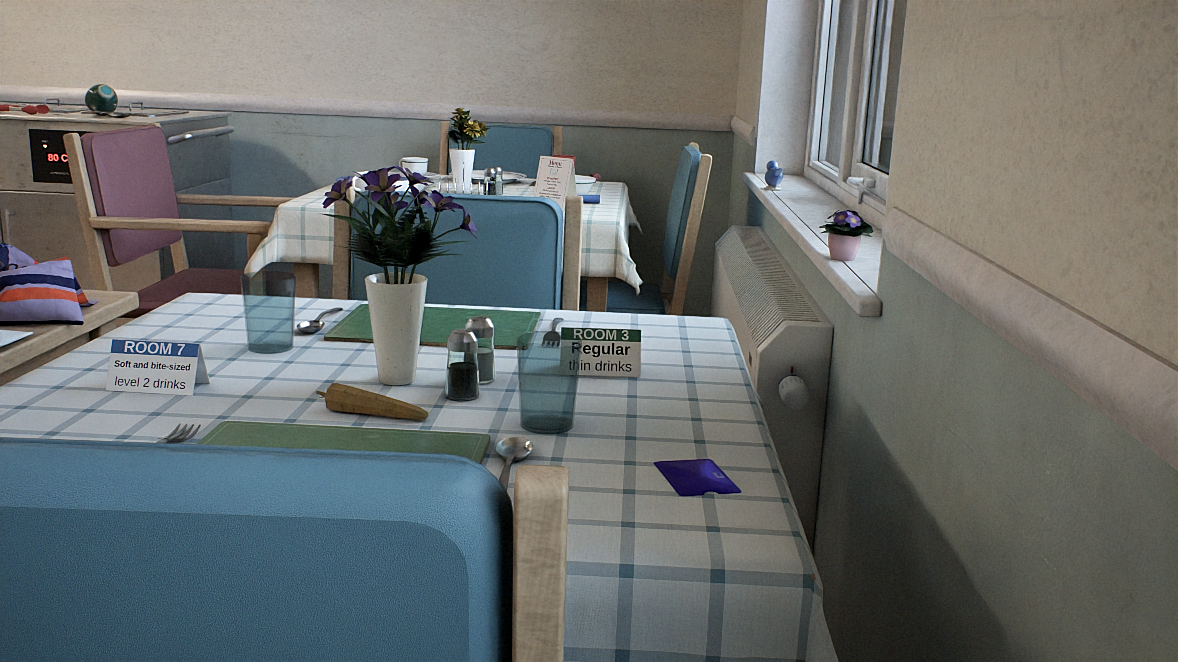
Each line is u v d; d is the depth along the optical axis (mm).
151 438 1110
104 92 3531
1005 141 1060
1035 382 953
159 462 648
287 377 1334
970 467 1120
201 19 4069
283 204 2810
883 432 1502
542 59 4048
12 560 652
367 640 671
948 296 1225
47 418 1157
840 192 2694
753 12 3578
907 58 1468
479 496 646
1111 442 799
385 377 1314
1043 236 950
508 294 1918
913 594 1313
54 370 1326
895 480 1424
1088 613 825
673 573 880
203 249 3861
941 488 1218
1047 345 885
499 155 3915
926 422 1290
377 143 4151
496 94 4087
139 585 658
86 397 1230
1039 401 941
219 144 3964
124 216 2976
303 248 2818
